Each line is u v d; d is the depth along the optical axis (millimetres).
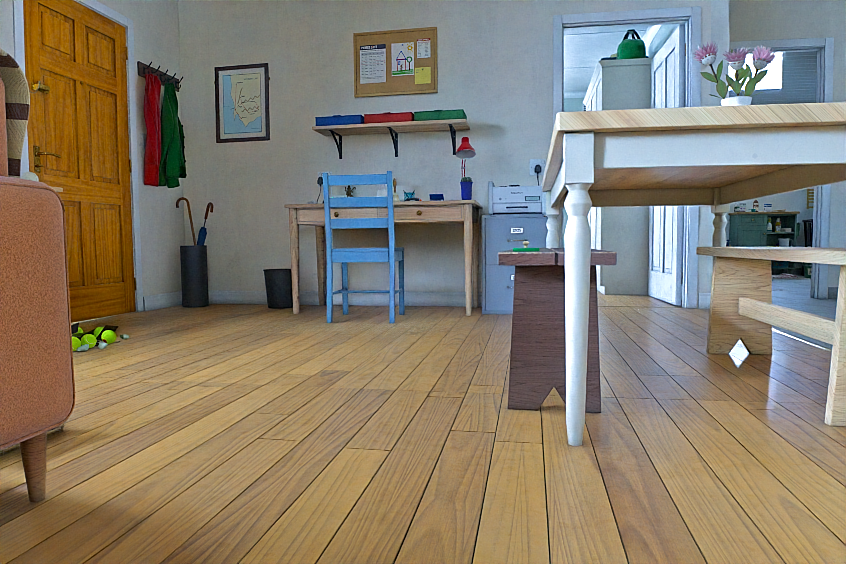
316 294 4593
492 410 1655
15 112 1119
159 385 1979
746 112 1203
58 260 1053
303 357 2462
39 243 1006
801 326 1854
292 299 4403
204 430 1493
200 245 4494
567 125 1271
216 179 4691
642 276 5137
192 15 4622
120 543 917
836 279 4629
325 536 944
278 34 4503
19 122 1117
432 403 1735
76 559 867
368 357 2450
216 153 4674
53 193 1051
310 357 2461
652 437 1405
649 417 1566
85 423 1551
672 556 866
